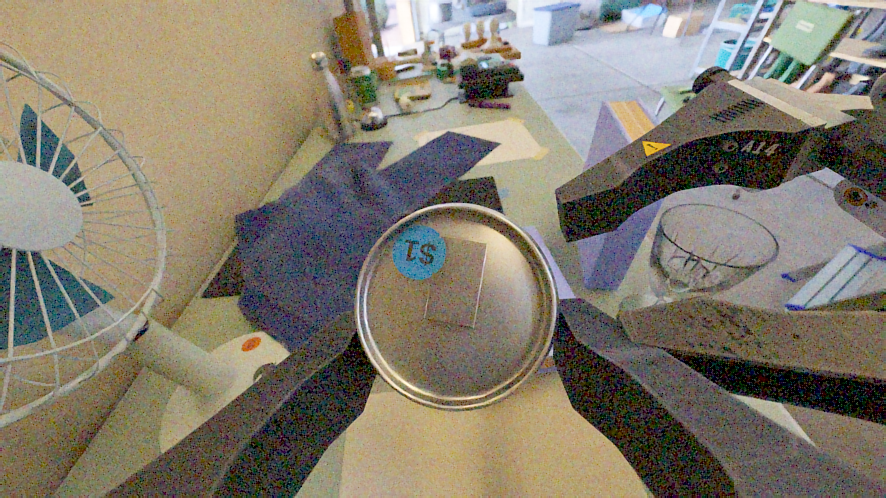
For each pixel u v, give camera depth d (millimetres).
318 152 792
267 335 360
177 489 53
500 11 2385
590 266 365
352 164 595
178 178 467
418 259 83
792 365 59
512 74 884
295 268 452
